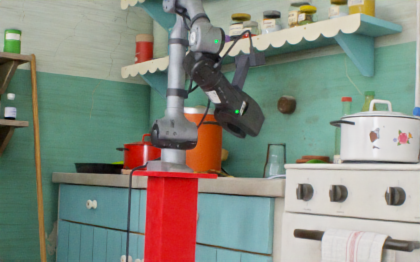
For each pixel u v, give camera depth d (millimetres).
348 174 1398
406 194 1268
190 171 1672
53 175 2844
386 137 1451
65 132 2938
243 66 1637
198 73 1541
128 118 3112
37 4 2865
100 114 3032
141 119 3151
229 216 1857
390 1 2006
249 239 1780
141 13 3153
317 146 2249
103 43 3042
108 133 3054
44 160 2883
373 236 1248
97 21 3025
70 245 2702
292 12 2191
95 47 3019
